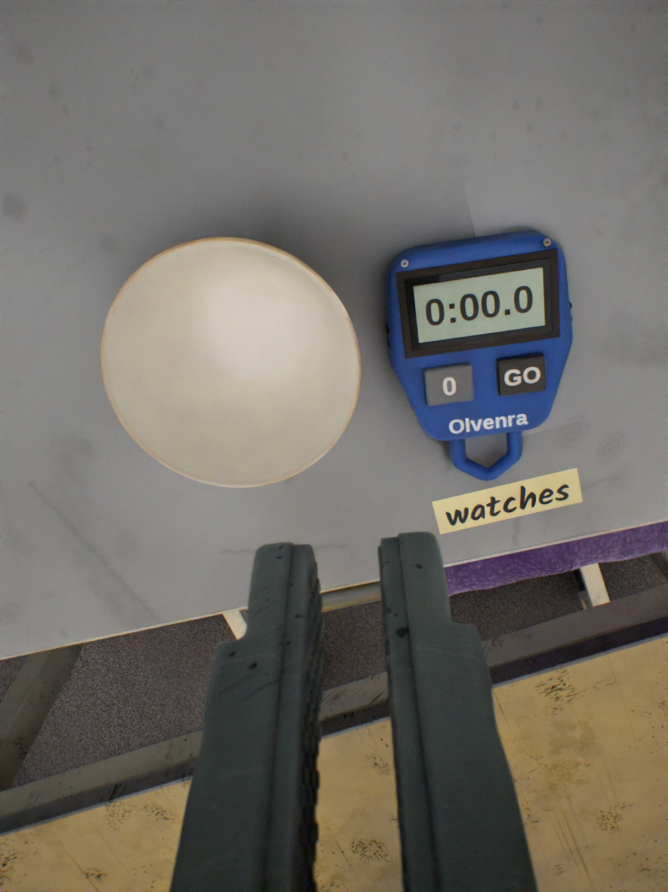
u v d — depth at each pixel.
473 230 0.262
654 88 0.243
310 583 0.130
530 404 0.270
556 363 0.264
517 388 0.265
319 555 0.317
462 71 0.242
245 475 0.243
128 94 0.246
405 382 0.268
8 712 0.624
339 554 0.317
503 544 0.314
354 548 0.316
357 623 1.426
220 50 0.241
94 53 0.241
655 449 0.295
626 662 0.423
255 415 0.267
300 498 0.306
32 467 0.302
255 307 0.264
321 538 0.314
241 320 0.266
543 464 0.298
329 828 0.481
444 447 0.296
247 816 0.090
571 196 0.257
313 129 0.250
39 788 0.519
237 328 0.268
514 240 0.248
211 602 0.328
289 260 0.213
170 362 0.259
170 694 1.505
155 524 0.312
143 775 0.489
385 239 0.264
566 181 0.255
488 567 0.378
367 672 1.474
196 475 0.240
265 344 0.270
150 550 0.318
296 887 0.087
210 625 1.434
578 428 0.292
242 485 0.240
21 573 0.323
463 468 0.288
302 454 0.242
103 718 1.533
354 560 0.318
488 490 0.303
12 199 0.260
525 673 0.431
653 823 0.475
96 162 0.255
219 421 0.263
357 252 0.266
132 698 1.510
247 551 0.317
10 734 0.601
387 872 0.497
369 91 0.245
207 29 0.238
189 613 0.330
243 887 0.083
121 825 0.483
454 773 0.092
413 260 0.251
